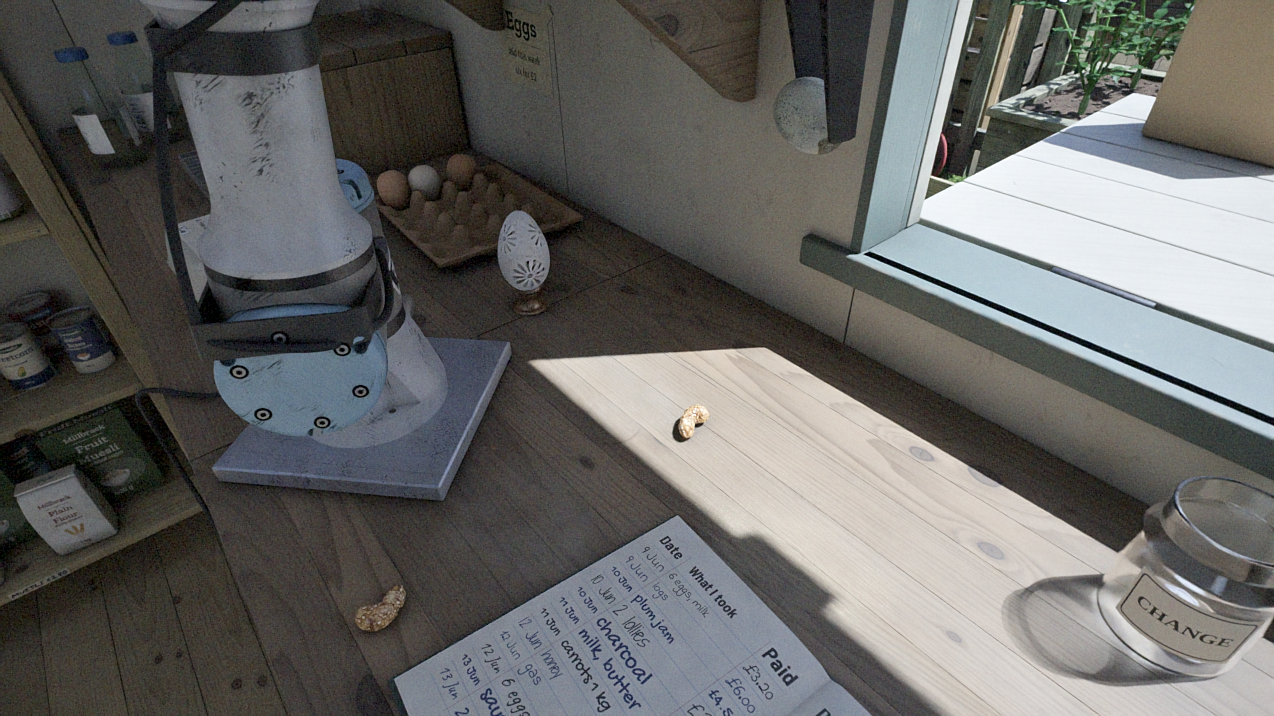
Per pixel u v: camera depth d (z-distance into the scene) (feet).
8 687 4.446
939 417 1.935
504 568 1.576
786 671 1.321
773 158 2.152
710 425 1.940
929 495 1.708
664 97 2.431
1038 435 1.824
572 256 2.770
